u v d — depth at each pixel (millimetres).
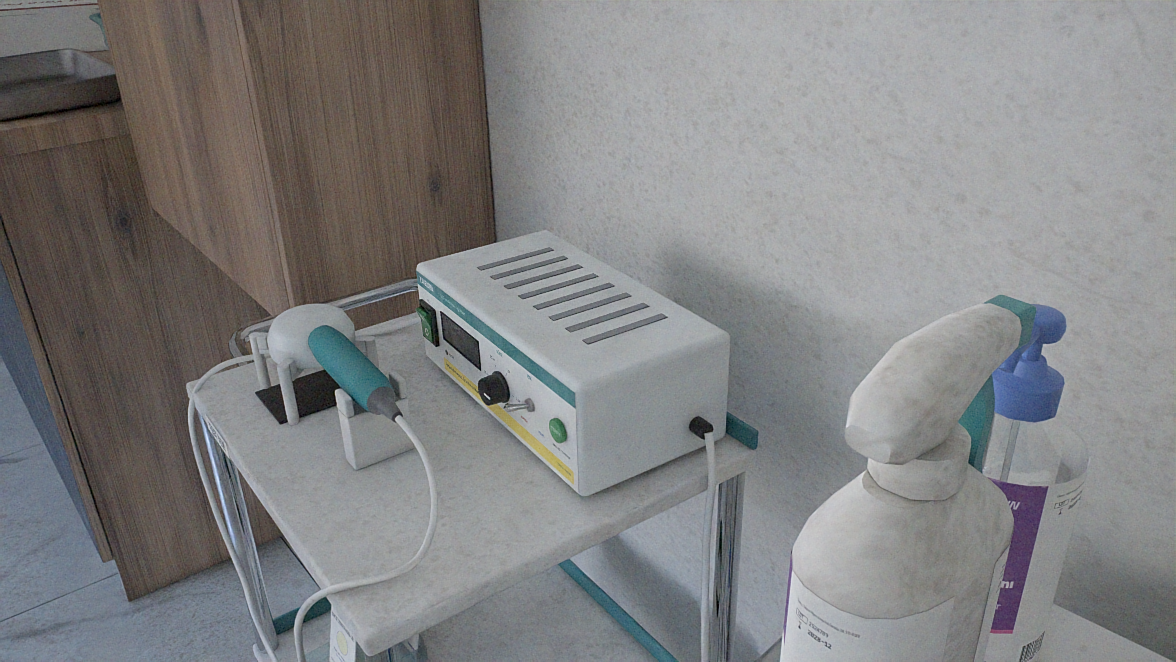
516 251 876
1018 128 630
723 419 761
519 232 1177
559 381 682
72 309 1565
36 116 1473
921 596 334
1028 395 455
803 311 836
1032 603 491
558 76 1015
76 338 1585
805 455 890
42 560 1929
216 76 1054
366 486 740
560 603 1088
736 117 828
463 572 652
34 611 1802
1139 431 628
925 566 336
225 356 1759
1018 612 492
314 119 1020
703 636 826
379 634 607
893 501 342
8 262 1484
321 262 1085
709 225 898
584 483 701
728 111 833
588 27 950
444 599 631
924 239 714
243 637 1732
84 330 1589
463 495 728
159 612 1792
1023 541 470
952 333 334
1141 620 668
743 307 896
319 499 727
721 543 812
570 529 690
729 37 806
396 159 1096
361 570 656
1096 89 583
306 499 728
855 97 724
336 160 1052
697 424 734
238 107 1027
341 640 981
